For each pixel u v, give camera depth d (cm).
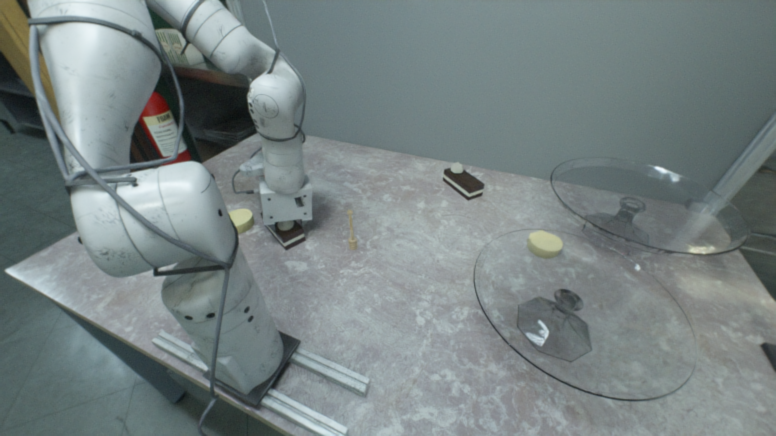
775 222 83.3
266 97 42.9
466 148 95.1
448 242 69.9
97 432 101.9
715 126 68.5
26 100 274.6
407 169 96.6
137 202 24.4
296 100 46.3
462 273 62.6
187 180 26.1
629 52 66.9
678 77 66.1
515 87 79.8
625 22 64.4
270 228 70.8
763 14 56.5
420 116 95.0
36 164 250.7
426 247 68.7
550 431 40.8
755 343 50.3
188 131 170.2
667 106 69.7
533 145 86.5
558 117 79.9
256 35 101.2
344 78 97.7
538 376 46.4
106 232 23.6
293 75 46.9
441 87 87.3
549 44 71.7
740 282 60.2
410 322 53.8
